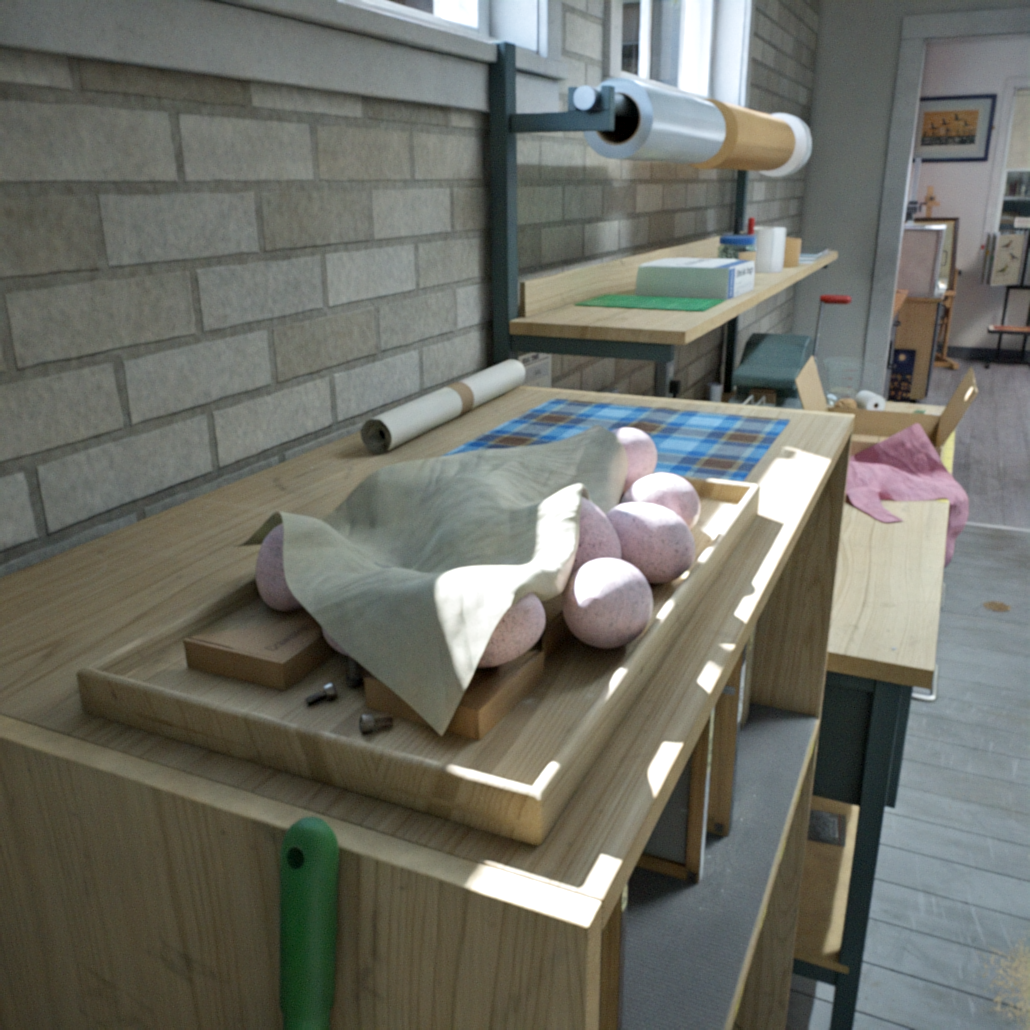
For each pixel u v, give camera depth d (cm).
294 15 102.6
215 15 93.5
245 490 100.7
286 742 51.6
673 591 72.2
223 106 98.0
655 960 100.0
